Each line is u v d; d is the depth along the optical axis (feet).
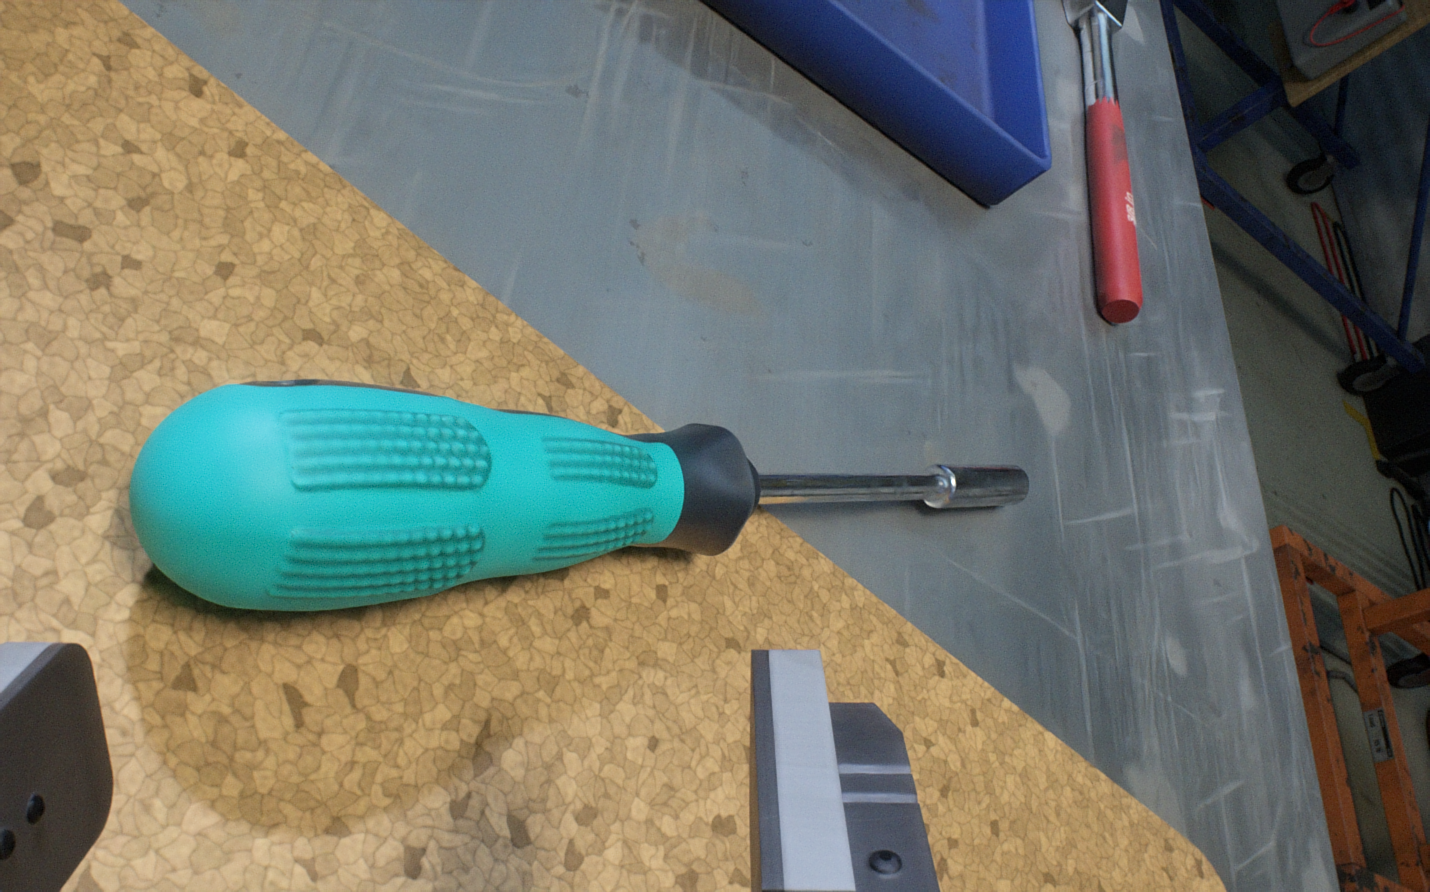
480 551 0.544
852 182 1.030
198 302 0.596
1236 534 1.202
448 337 0.684
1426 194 8.562
